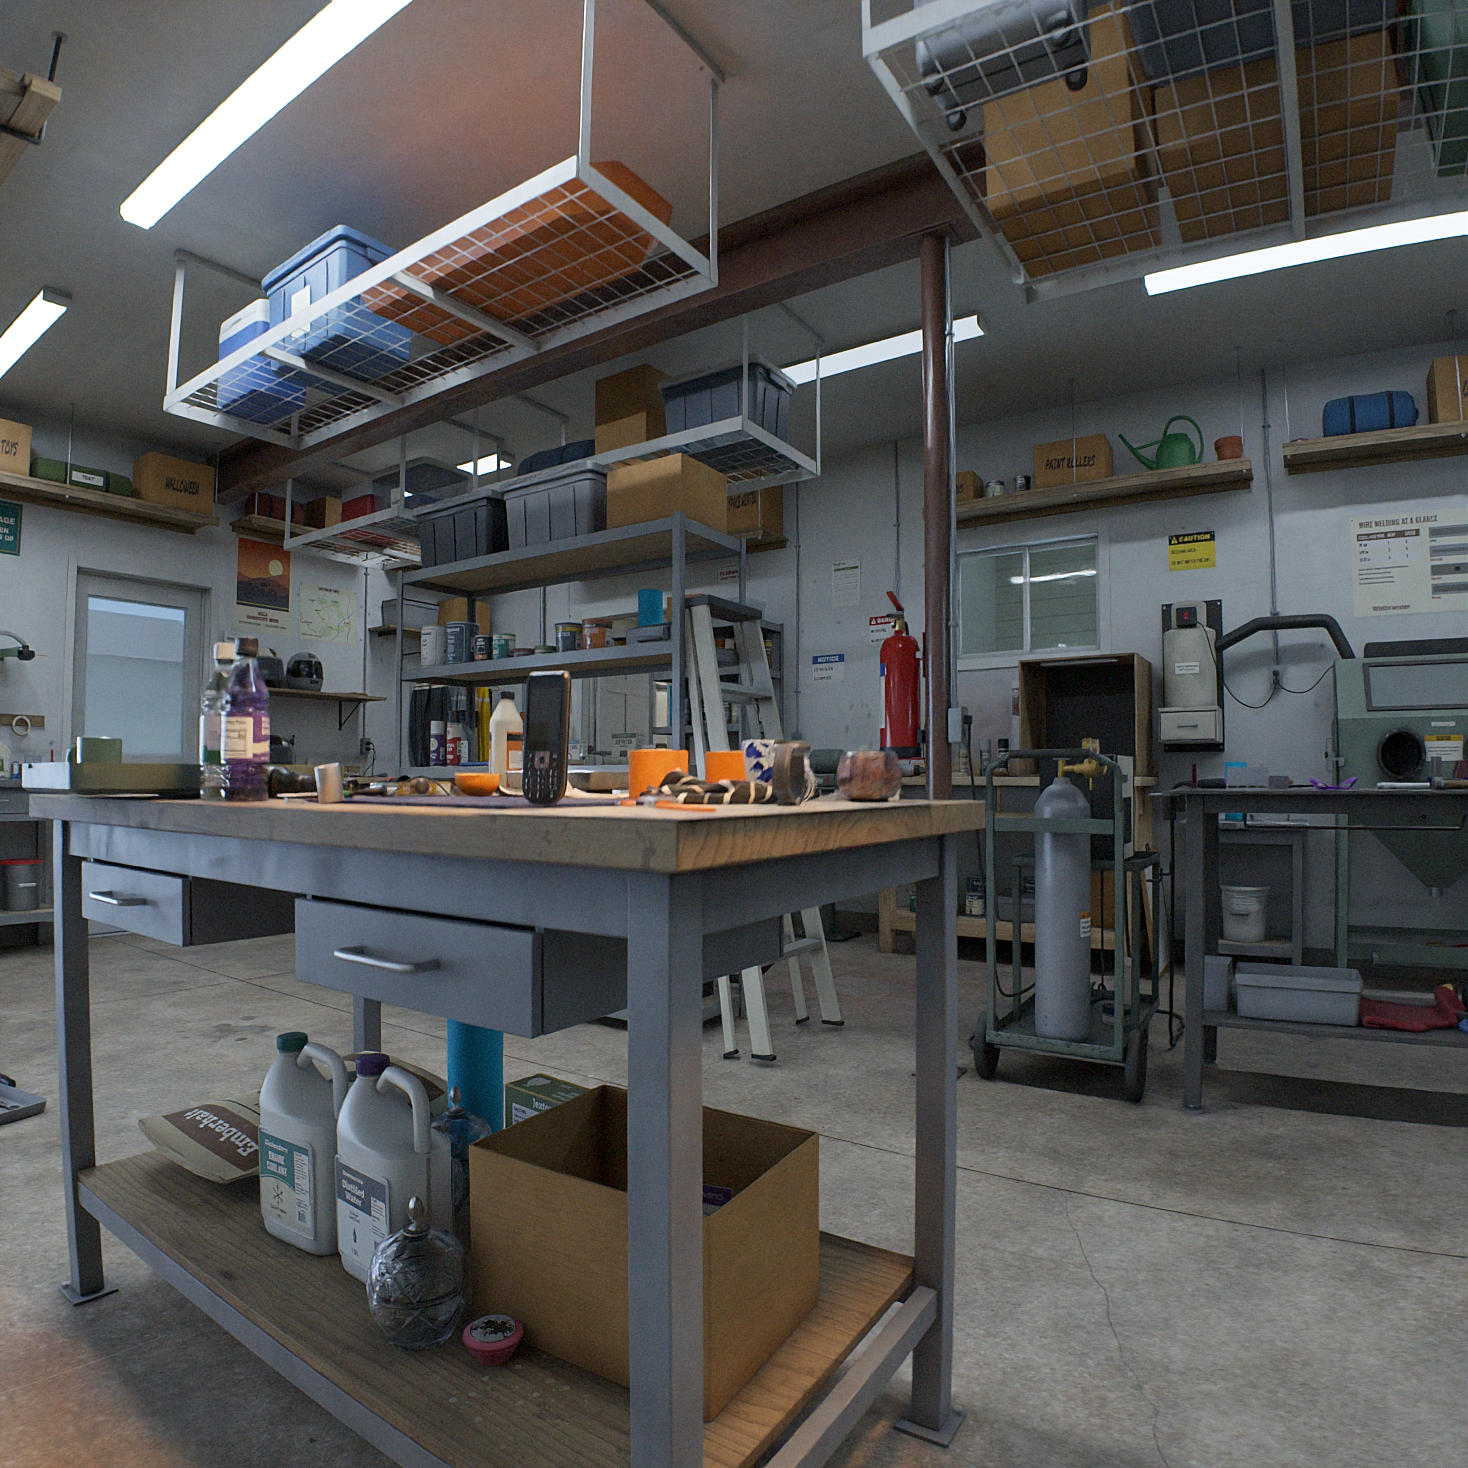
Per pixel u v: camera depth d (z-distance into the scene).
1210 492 4.832
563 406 5.362
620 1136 1.447
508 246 2.595
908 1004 4.036
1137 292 3.999
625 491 3.728
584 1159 1.426
